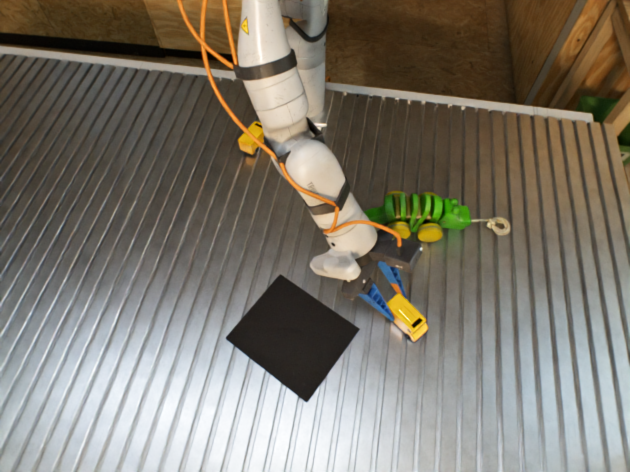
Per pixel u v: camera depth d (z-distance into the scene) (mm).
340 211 633
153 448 711
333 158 586
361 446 709
